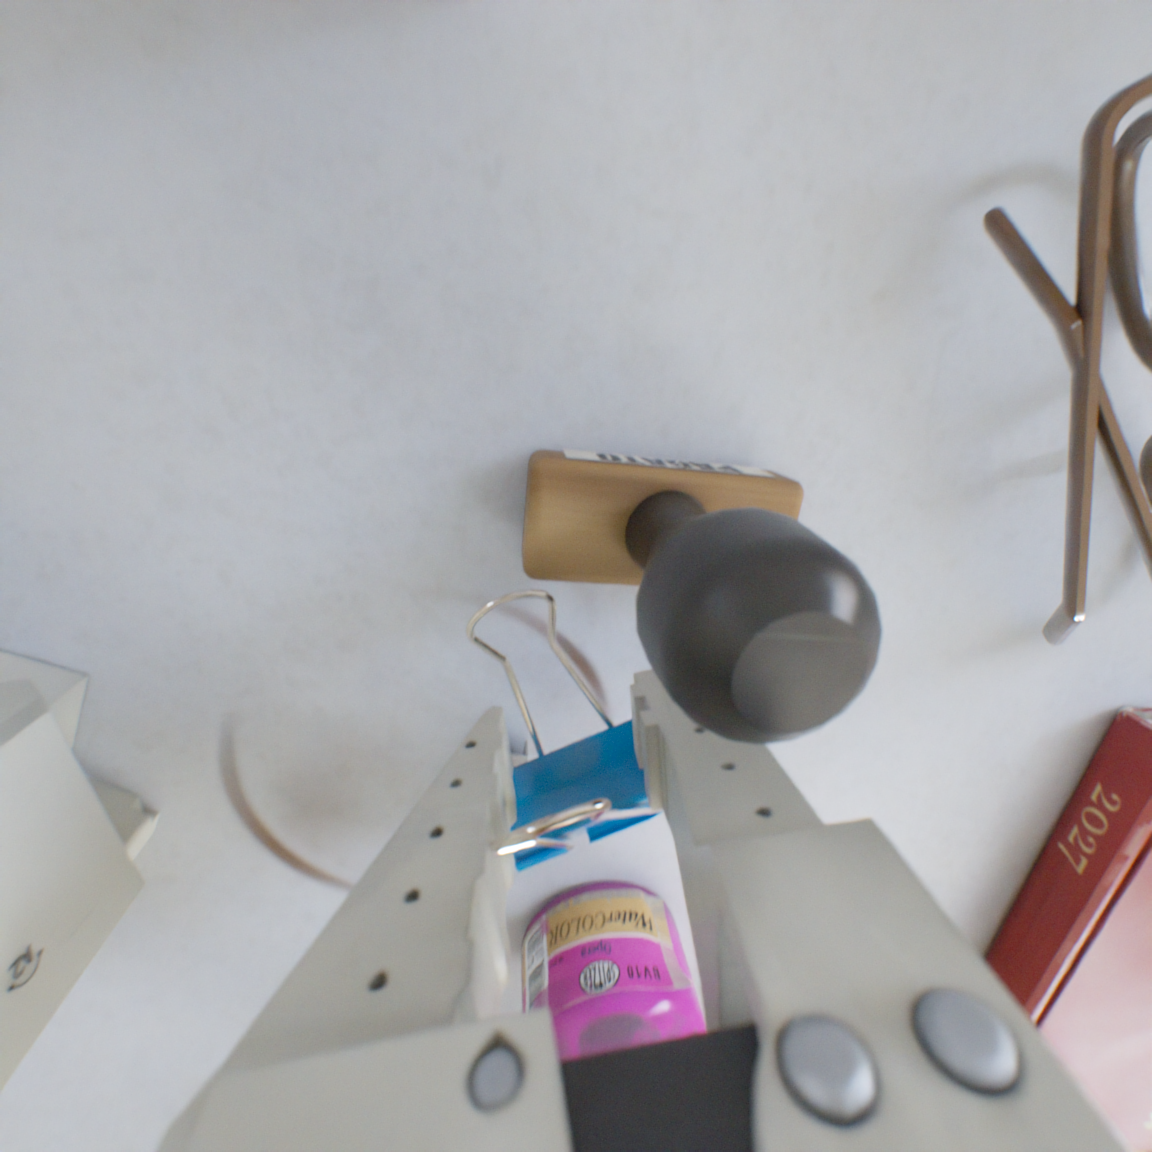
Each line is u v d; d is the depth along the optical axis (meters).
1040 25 0.109
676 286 0.117
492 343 0.116
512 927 0.175
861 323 0.124
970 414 0.135
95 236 0.101
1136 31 0.111
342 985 0.056
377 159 0.103
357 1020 0.053
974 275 0.124
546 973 0.152
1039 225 0.122
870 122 0.111
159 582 0.124
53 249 0.101
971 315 0.127
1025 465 0.142
